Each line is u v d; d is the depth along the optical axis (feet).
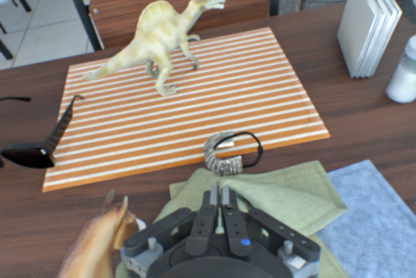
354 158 1.192
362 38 1.334
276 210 0.874
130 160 1.321
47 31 7.185
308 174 1.155
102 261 0.601
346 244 0.978
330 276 0.922
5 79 1.857
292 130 1.311
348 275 0.917
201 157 1.282
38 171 1.358
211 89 1.546
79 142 1.429
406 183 1.098
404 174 1.121
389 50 1.570
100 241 0.585
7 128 1.568
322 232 1.013
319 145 1.252
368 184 1.100
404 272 0.907
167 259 0.555
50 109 1.621
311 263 0.561
